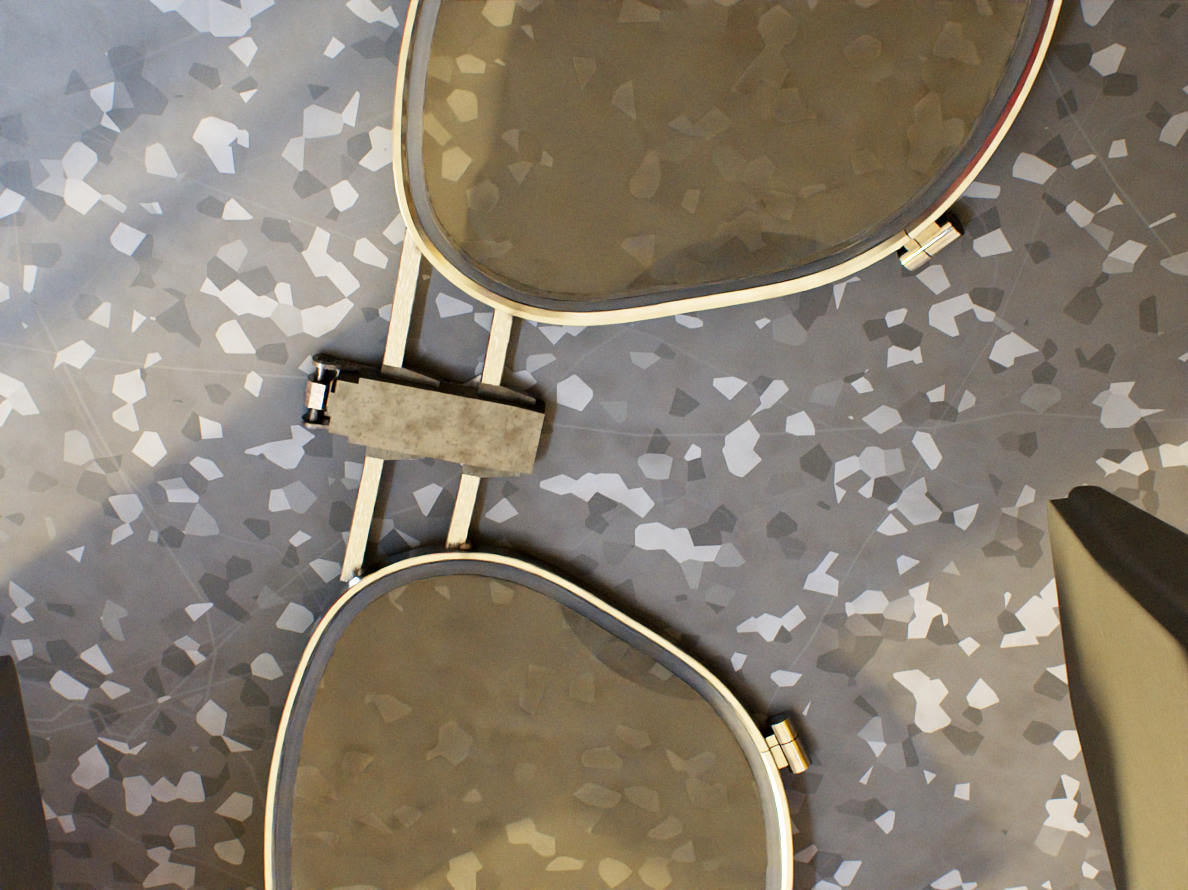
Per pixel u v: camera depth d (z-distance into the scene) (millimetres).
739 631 231
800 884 242
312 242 217
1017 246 214
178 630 234
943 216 212
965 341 218
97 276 220
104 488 228
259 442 226
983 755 235
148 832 244
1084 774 235
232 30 210
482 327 220
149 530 230
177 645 235
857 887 242
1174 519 224
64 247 219
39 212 218
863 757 236
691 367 220
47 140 215
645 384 221
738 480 224
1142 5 205
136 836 244
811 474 224
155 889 246
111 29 210
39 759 241
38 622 235
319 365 220
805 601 229
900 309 217
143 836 244
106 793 242
